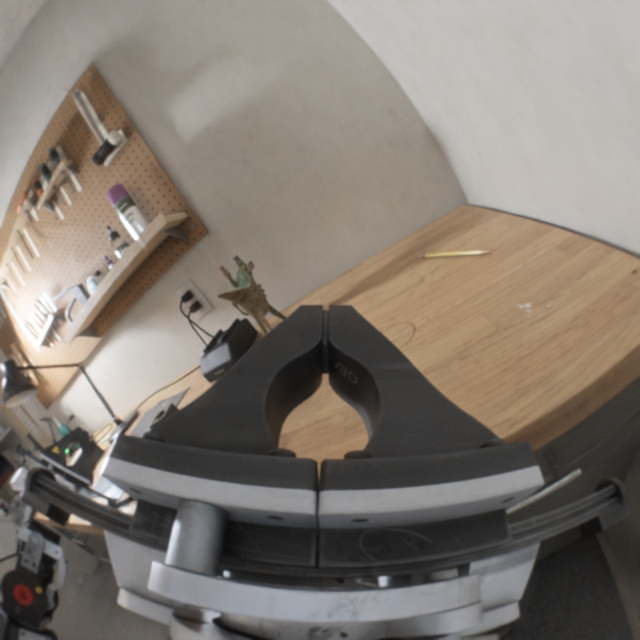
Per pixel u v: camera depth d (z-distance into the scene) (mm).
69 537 902
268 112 582
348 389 91
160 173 634
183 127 597
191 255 760
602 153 165
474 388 222
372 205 677
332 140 610
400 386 71
